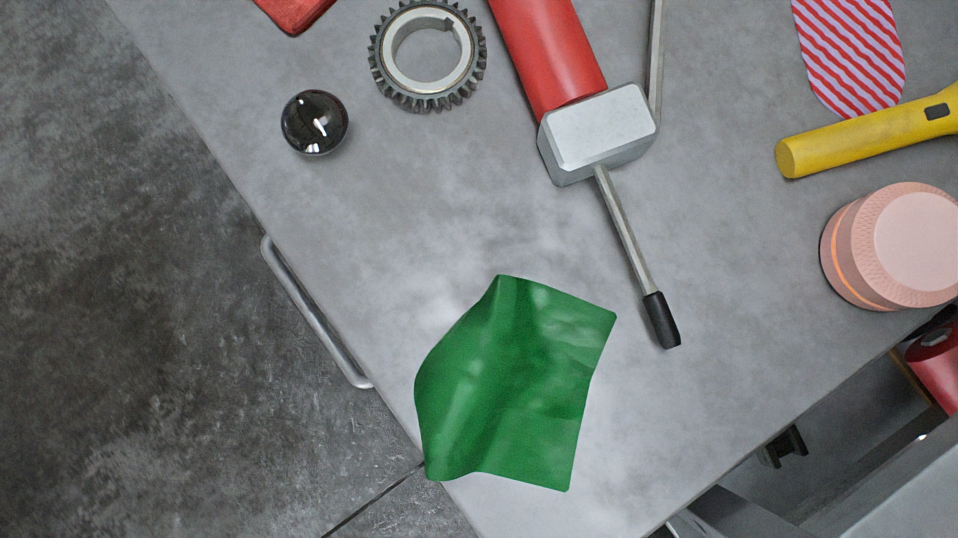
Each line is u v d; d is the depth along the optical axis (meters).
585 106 0.458
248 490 1.346
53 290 1.400
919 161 0.503
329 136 0.472
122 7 0.521
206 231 1.415
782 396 0.481
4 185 1.429
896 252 0.436
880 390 0.826
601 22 0.518
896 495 0.376
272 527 1.337
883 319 0.488
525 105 0.510
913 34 0.516
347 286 0.492
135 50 1.467
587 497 0.472
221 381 1.374
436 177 0.503
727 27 0.517
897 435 0.794
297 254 0.495
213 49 0.516
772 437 0.478
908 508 0.374
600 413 0.480
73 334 1.388
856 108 0.506
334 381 1.374
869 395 0.825
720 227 0.497
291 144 0.476
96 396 1.371
